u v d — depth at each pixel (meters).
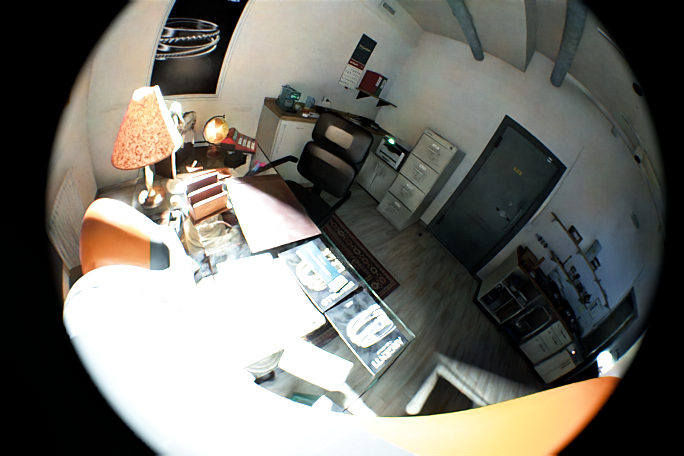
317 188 1.599
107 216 0.074
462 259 2.698
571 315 1.247
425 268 2.296
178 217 0.537
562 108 1.248
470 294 2.263
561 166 1.485
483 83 1.935
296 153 2.057
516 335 1.697
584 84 0.785
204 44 0.880
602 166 0.973
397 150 2.745
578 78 0.820
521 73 1.499
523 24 0.652
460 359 1.411
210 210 0.675
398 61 2.502
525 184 1.908
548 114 1.437
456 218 2.674
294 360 0.387
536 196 1.827
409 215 2.503
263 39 1.241
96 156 0.525
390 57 2.357
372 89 2.337
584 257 1.239
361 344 0.577
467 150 2.372
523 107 1.665
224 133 0.892
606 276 0.962
